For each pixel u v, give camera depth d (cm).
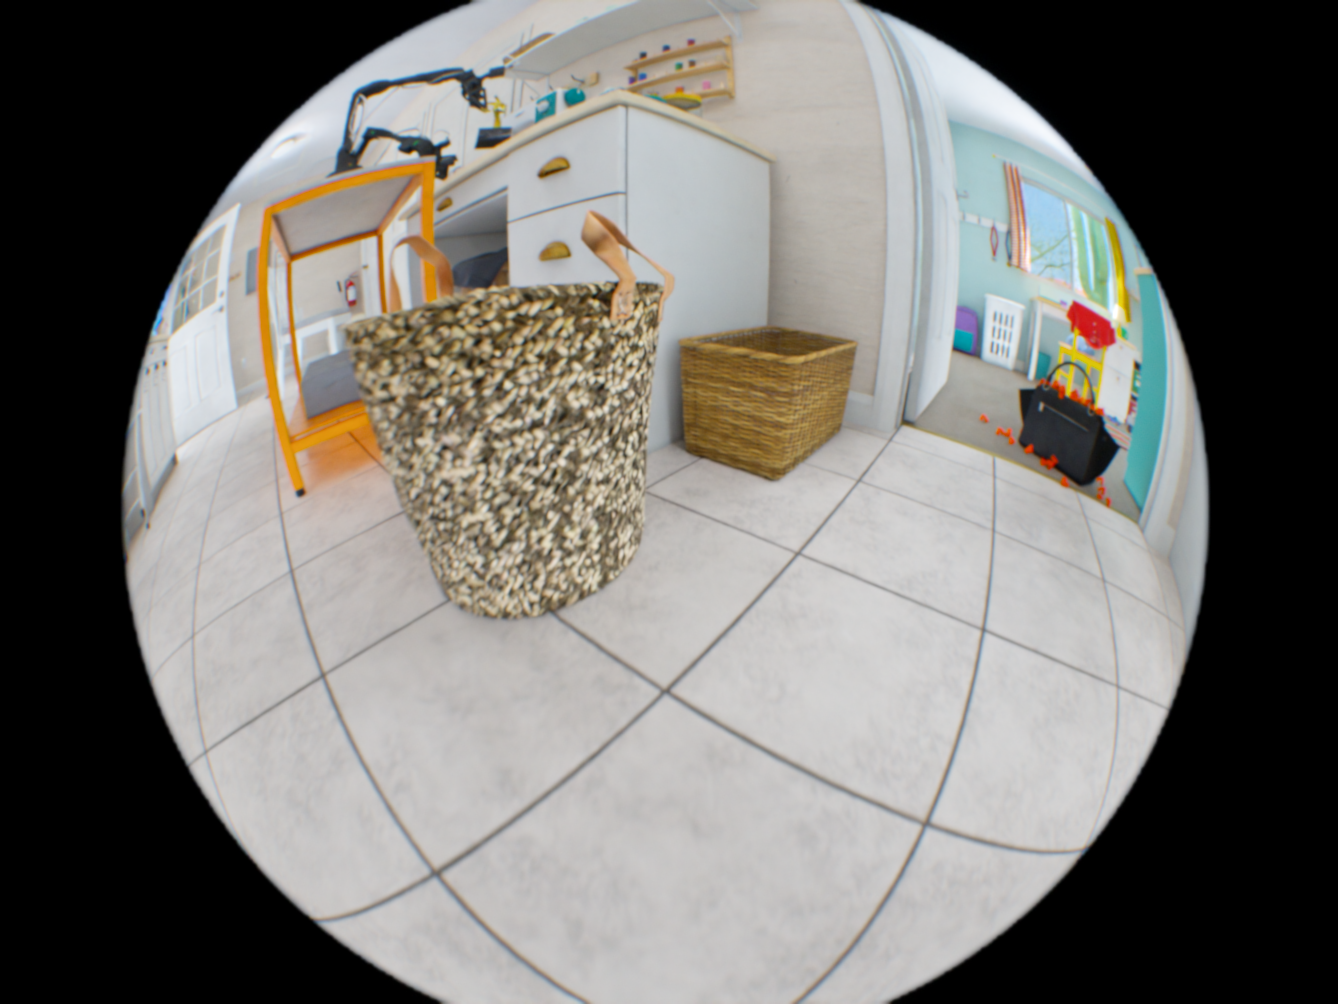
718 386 78.8
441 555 44.9
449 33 81.0
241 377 272.5
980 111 133.2
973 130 177.2
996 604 49.1
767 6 49.2
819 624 49.4
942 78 111.3
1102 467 75.4
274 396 64.9
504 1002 10.4
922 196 79.0
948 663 41.8
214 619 40.7
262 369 294.2
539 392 36.5
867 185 78.8
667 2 52.2
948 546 61.9
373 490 79.9
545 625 49.8
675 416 94.2
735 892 23.3
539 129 60.2
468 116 148.3
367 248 319.8
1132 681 27.7
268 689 33.8
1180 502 41.2
